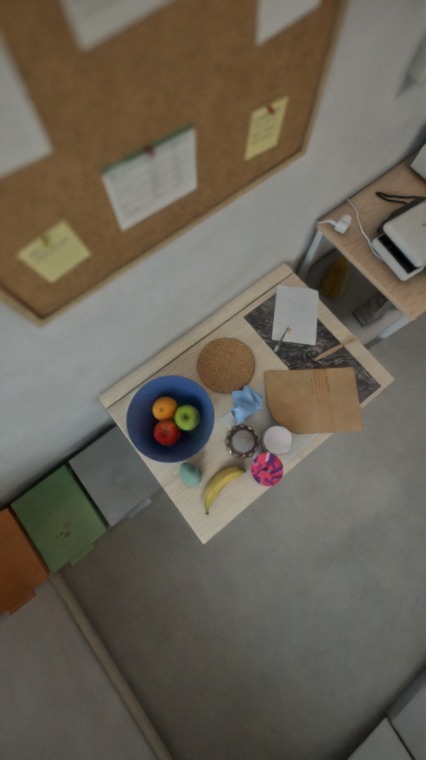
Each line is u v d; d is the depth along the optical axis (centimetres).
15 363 59.7
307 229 100.3
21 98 28.4
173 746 137.5
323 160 73.1
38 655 116.2
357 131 72.6
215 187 54.8
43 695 107.9
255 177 59.8
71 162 35.8
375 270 95.1
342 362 101.7
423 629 149.0
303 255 118.1
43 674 113.0
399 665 145.5
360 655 146.3
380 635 148.2
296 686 143.2
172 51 33.4
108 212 44.5
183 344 102.6
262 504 161.5
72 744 105.3
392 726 130.4
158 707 140.8
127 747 122.6
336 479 164.8
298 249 109.5
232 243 76.6
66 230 42.3
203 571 153.9
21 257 41.2
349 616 150.0
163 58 33.4
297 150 61.5
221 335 103.5
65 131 32.9
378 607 151.0
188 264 71.3
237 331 103.9
